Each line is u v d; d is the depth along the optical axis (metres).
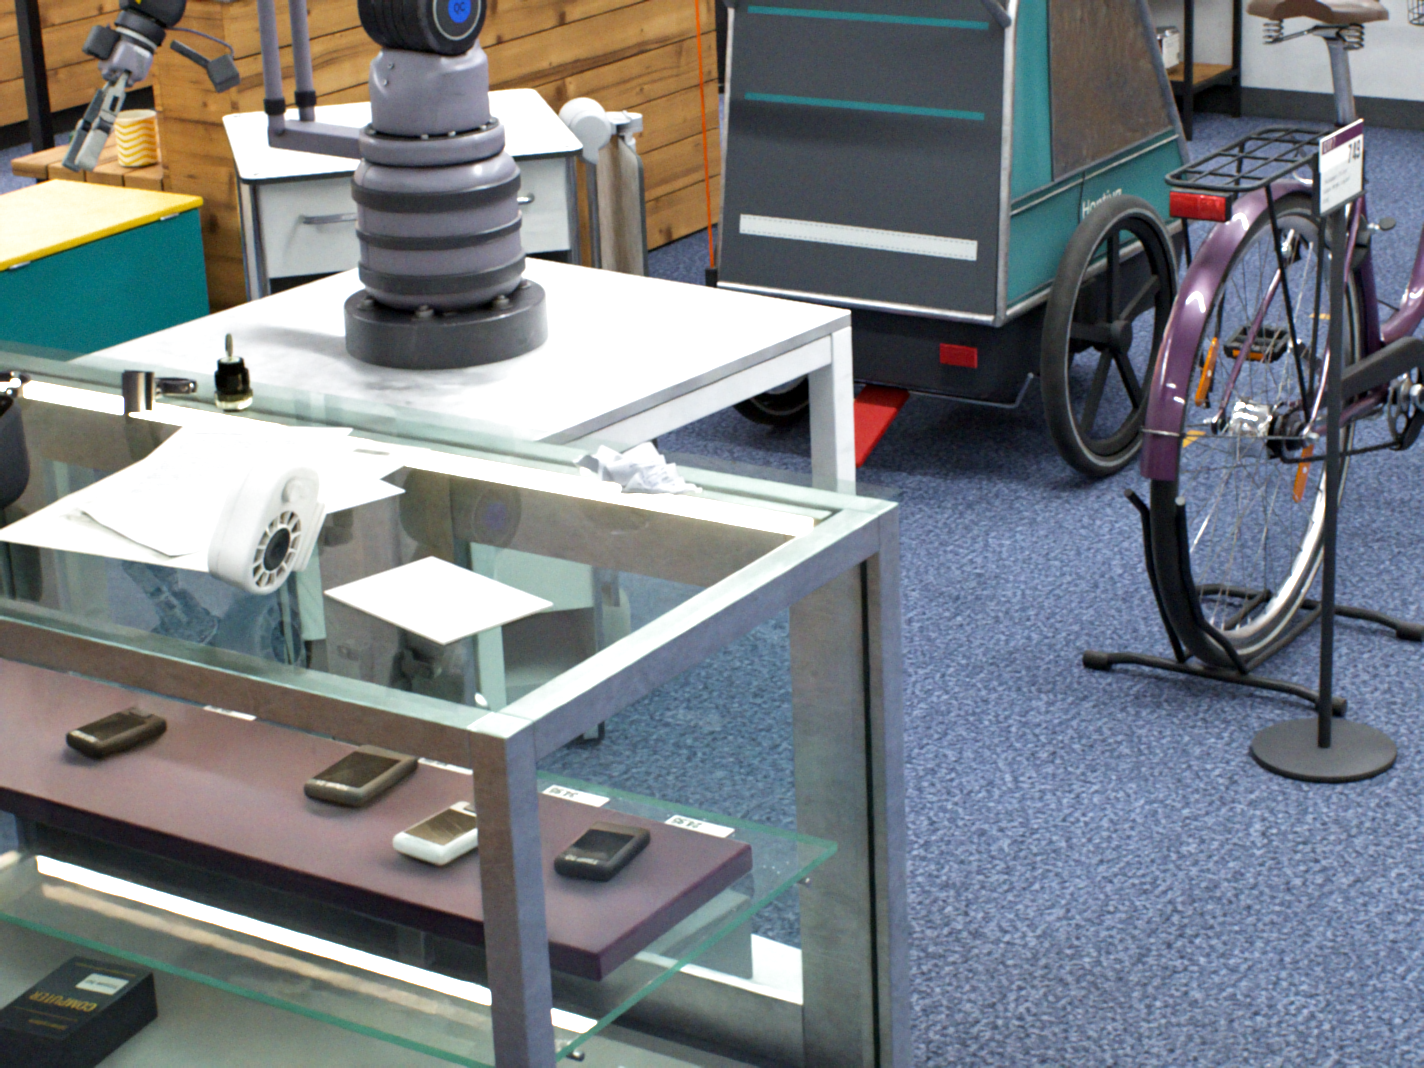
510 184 2.895
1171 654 4.465
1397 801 3.949
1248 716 4.235
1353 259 4.405
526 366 2.885
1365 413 4.574
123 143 5.889
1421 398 4.678
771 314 3.024
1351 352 4.565
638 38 6.706
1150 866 3.801
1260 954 3.566
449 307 2.898
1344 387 4.430
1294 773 4.023
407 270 2.881
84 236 5.430
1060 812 3.963
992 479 5.263
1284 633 4.524
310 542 2.122
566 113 4.101
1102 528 5.000
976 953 3.600
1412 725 4.180
